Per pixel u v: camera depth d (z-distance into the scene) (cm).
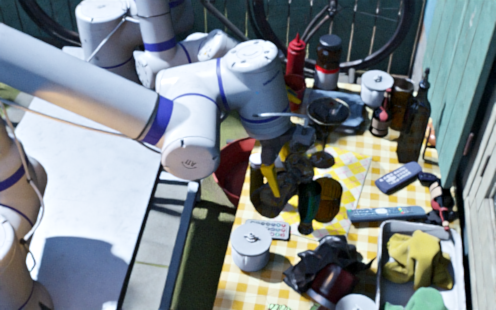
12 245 119.7
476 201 143.6
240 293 144.0
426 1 289.9
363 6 303.6
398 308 138.1
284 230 156.4
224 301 142.3
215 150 102.7
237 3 314.9
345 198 165.8
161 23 159.9
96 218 161.2
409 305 132.4
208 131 103.6
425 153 174.1
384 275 146.4
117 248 154.3
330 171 173.1
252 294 143.8
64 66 95.5
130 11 185.4
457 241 151.7
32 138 183.0
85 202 165.1
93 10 182.5
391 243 151.7
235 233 145.6
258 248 142.6
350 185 169.3
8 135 127.4
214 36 160.9
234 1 314.4
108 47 185.1
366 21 309.1
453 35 157.1
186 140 100.8
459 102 146.9
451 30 159.5
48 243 154.7
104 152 179.2
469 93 138.7
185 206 243.9
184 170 104.9
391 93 192.7
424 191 168.5
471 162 151.6
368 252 153.2
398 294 143.9
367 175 172.6
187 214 241.0
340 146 181.0
